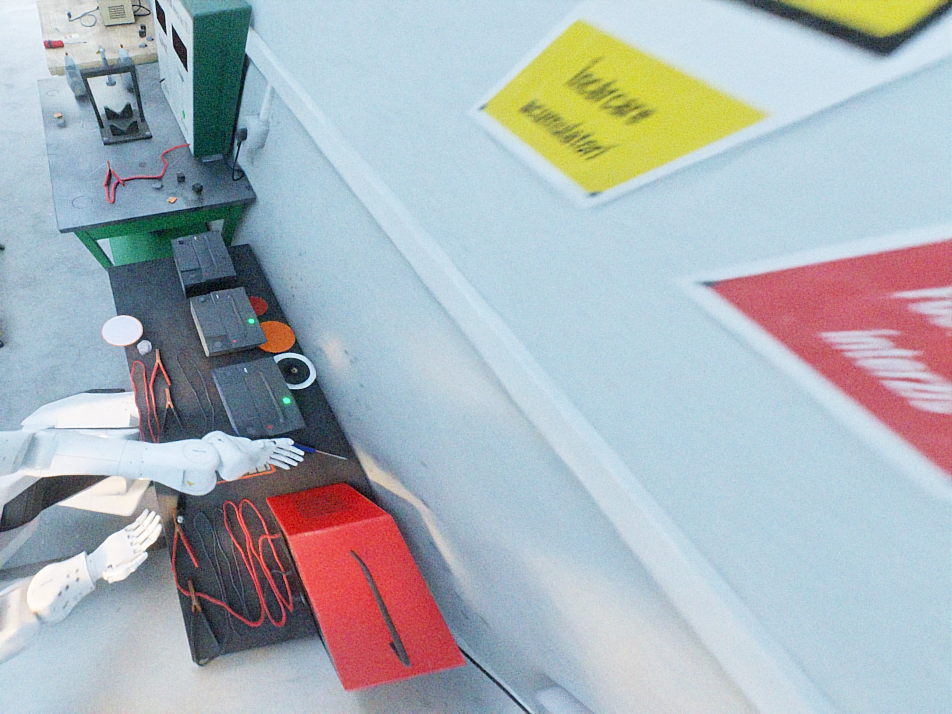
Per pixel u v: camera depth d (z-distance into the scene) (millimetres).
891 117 142
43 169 2218
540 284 296
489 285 342
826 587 196
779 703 218
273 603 671
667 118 199
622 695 338
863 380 165
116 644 745
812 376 178
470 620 556
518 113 270
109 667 686
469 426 427
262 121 719
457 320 374
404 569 543
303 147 611
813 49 152
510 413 364
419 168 381
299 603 669
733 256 192
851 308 162
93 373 1520
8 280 1794
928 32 131
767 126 169
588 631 353
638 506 260
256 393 701
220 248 890
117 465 501
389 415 606
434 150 356
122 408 1092
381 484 723
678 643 277
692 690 278
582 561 336
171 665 663
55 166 1009
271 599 674
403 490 639
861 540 180
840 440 177
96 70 875
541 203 276
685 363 224
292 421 671
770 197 175
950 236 138
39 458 500
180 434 834
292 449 672
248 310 796
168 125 1080
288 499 722
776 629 221
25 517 610
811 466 188
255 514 745
